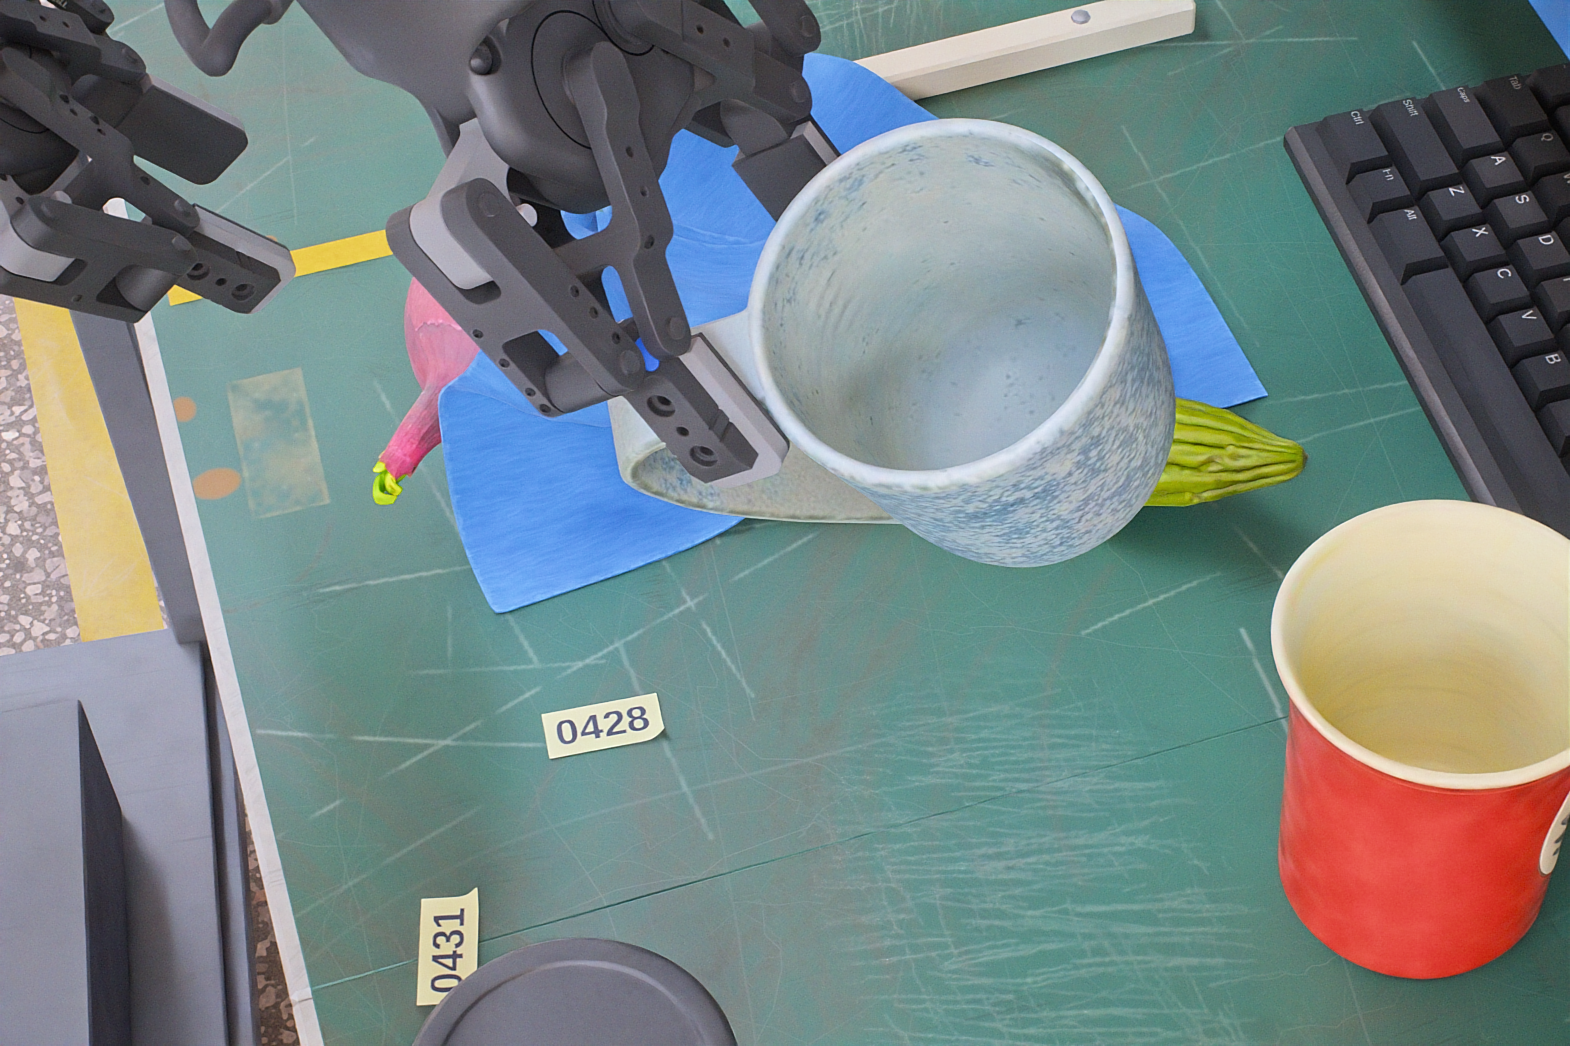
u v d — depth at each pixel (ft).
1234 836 2.917
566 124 2.231
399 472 3.086
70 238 2.590
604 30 2.287
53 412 6.780
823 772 2.984
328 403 3.311
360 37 2.189
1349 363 3.281
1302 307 3.334
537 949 2.675
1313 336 3.307
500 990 2.654
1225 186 3.454
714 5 2.498
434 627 3.115
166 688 5.681
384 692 3.067
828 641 3.082
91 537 6.553
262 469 3.257
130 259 2.656
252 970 5.389
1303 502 3.166
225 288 2.826
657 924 2.885
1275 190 3.446
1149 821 2.932
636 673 3.068
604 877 2.920
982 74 3.557
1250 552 3.128
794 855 2.928
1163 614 3.084
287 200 3.507
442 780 2.998
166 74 3.647
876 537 3.162
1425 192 3.360
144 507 5.450
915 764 2.985
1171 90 3.554
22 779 5.160
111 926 5.198
